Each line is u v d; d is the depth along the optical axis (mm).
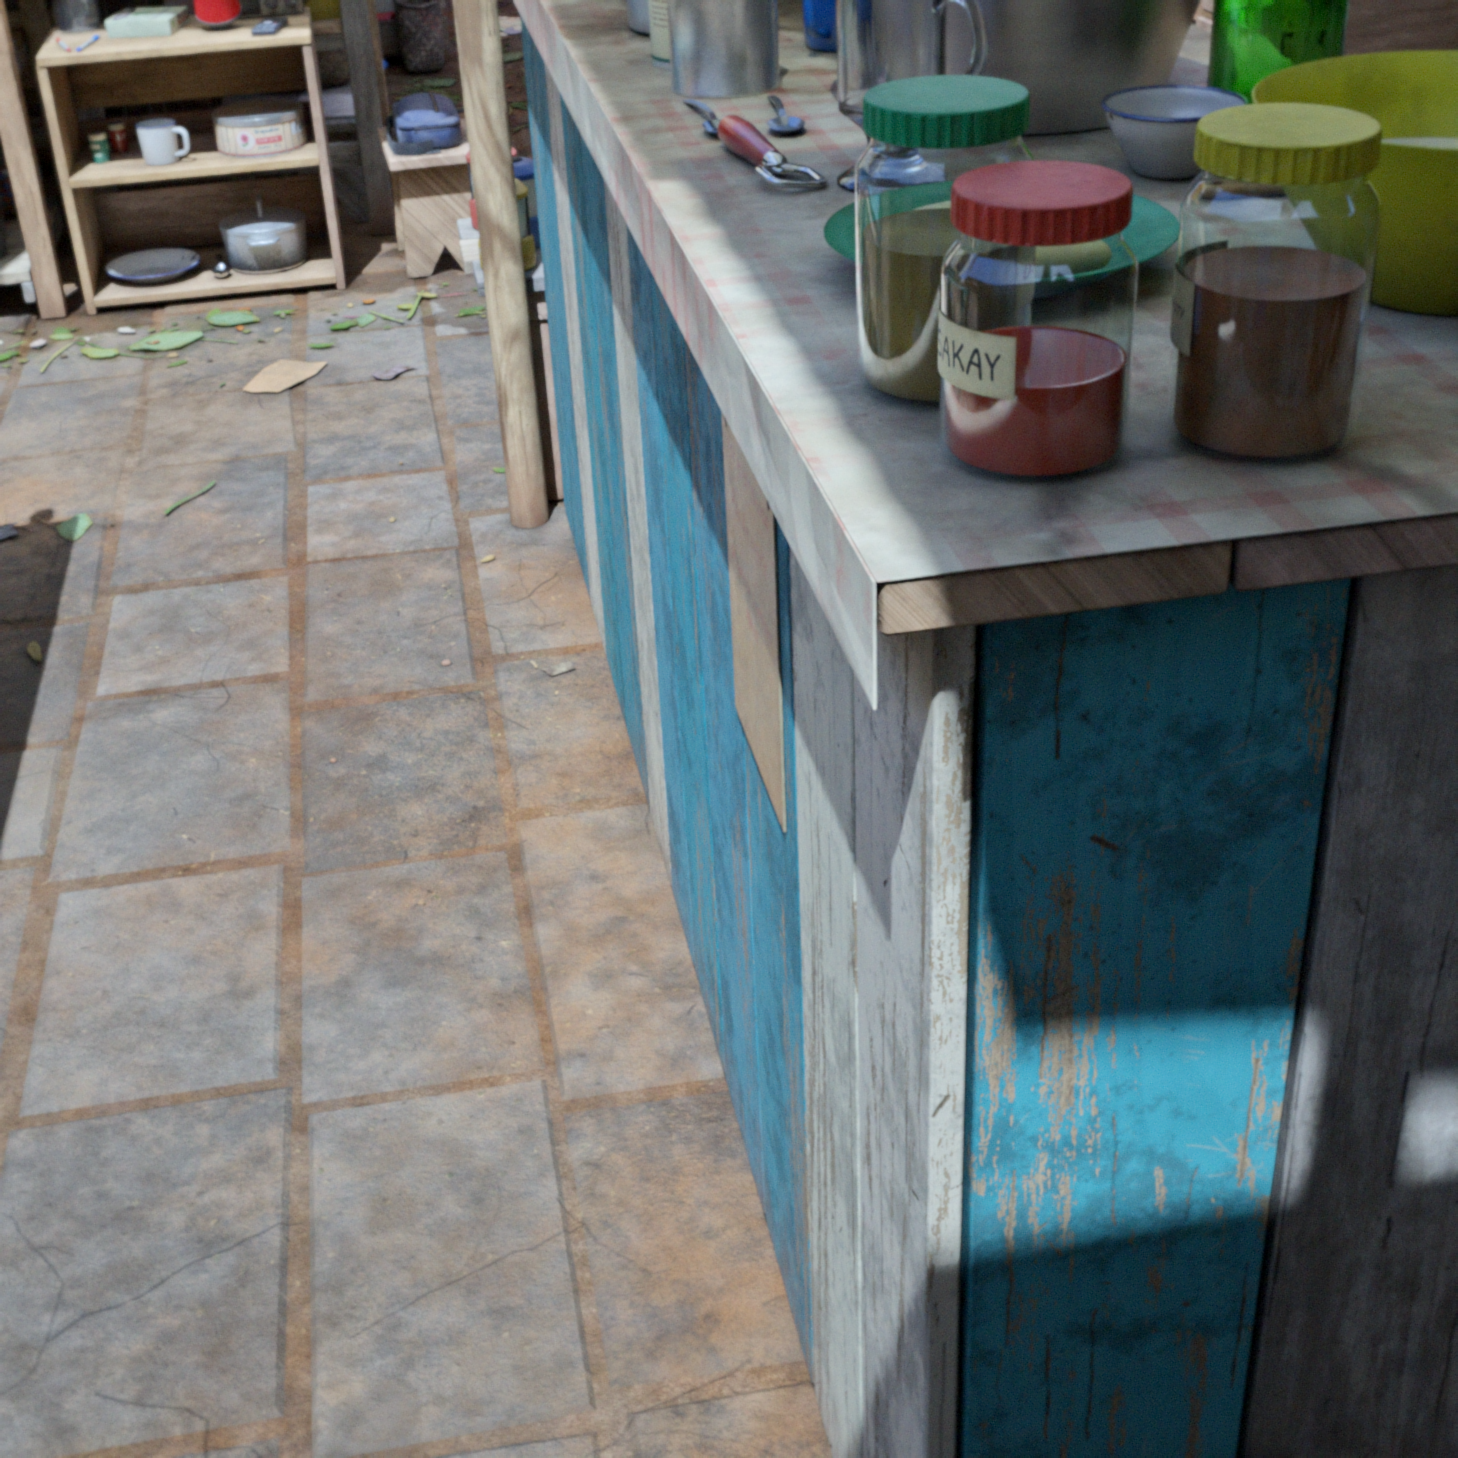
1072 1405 1102
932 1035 953
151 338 3796
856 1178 1206
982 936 926
